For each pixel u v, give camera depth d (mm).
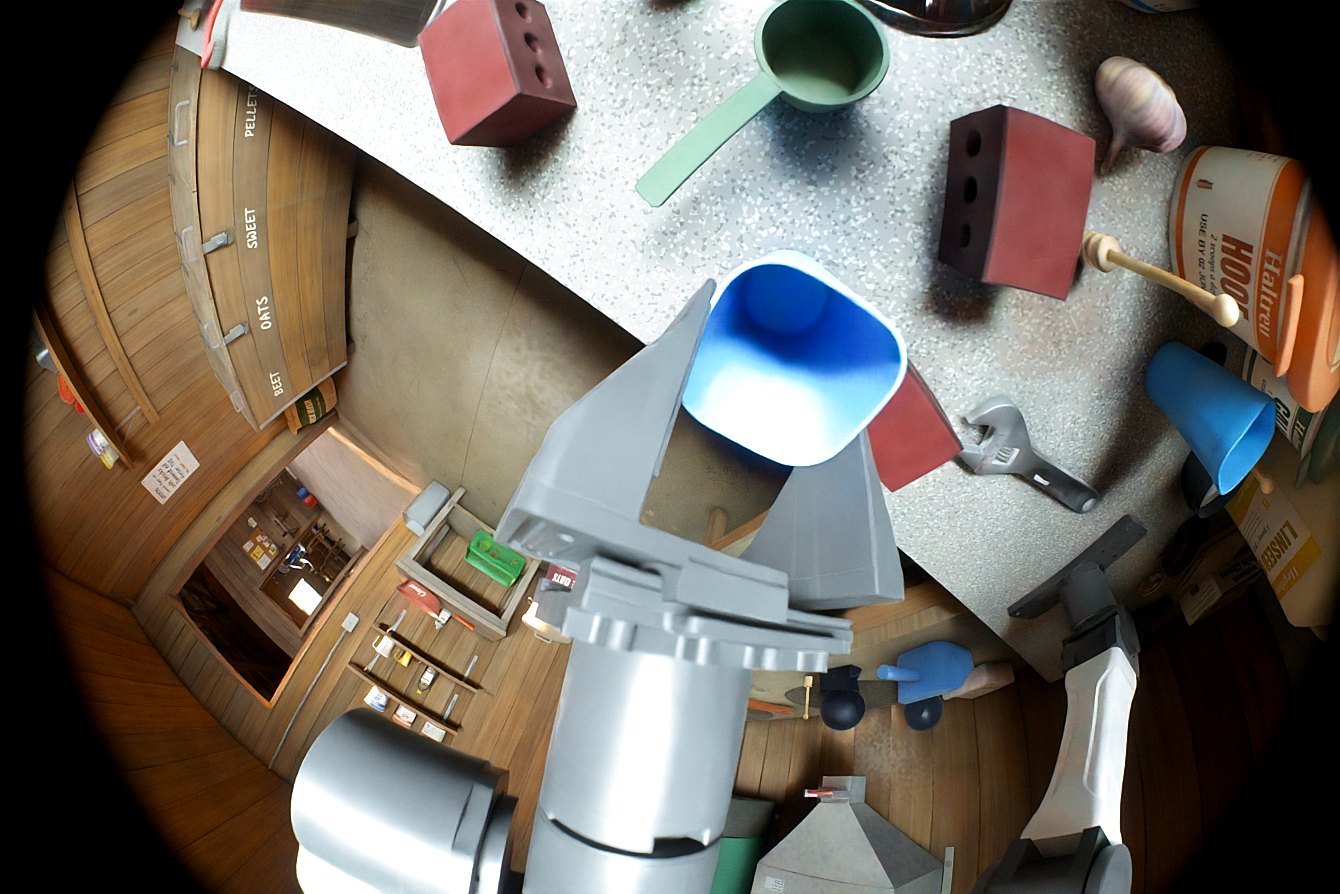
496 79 94
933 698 578
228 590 2547
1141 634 329
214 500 1095
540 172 164
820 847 484
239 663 2281
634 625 61
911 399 150
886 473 179
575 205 174
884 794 653
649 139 146
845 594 101
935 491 240
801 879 426
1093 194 91
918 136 115
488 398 1585
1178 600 242
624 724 67
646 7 98
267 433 1544
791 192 150
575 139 150
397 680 1521
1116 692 113
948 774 561
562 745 69
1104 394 151
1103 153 74
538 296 1199
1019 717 519
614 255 190
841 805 558
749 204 158
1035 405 176
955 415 200
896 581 100
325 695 1135
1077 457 185
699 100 129
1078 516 216
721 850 680
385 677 1479
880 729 839
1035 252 93
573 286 207
